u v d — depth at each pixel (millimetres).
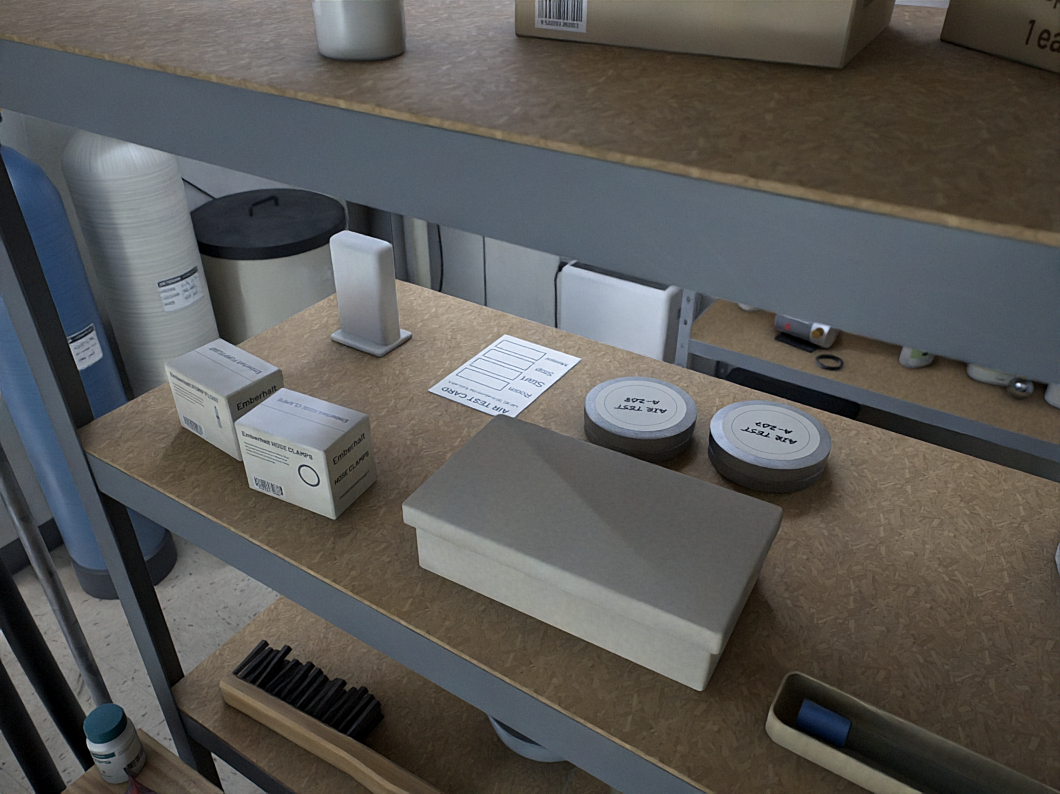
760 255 314
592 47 495
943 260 279
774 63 458
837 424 797
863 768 480
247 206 2486
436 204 390
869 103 388
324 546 657
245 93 426
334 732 906
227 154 456
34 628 1185
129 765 912
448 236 3391
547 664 563
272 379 742
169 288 2124
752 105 385
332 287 2488
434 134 371
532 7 508
